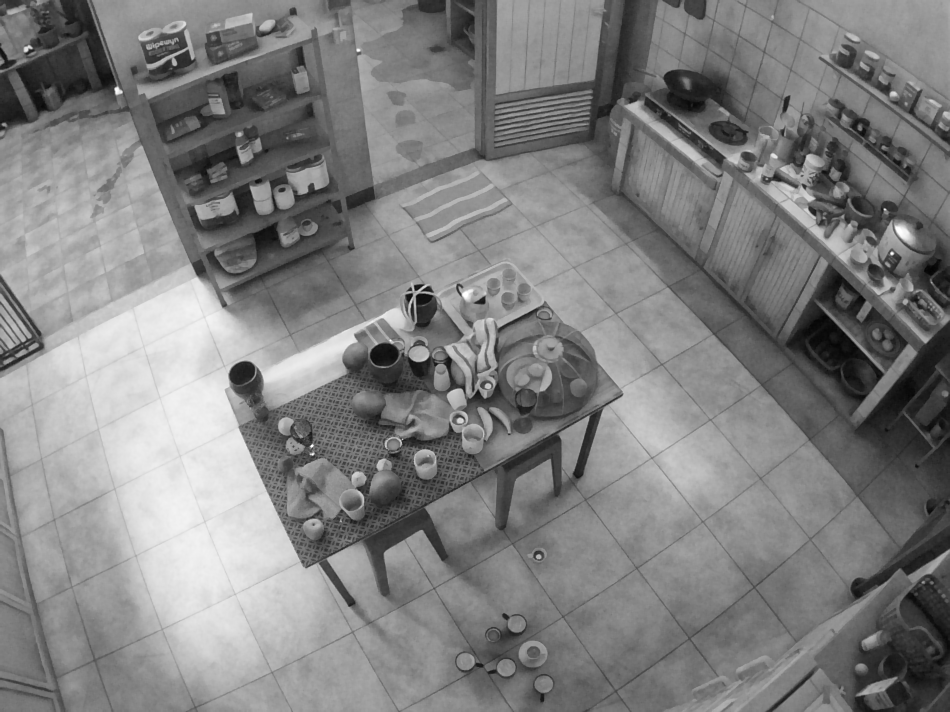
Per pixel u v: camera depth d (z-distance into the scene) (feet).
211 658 8.267
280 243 12.271
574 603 8.913
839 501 9.734
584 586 9.058
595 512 9.726
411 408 7.866
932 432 9.031
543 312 8.522
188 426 10.461
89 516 9.413
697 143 11.351
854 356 10.887
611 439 10.444
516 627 8.391
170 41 8.054
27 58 15.017
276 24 9.301
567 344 8.449
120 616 8.499
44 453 10.030
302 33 9.079
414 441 7.622
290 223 11.851
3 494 9.045
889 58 8.292
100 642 8.223
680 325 11.795
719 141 11.089
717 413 10.723
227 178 10.245
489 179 14.050
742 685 4.914
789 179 10.057
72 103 16.763
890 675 5.680
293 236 12.103
